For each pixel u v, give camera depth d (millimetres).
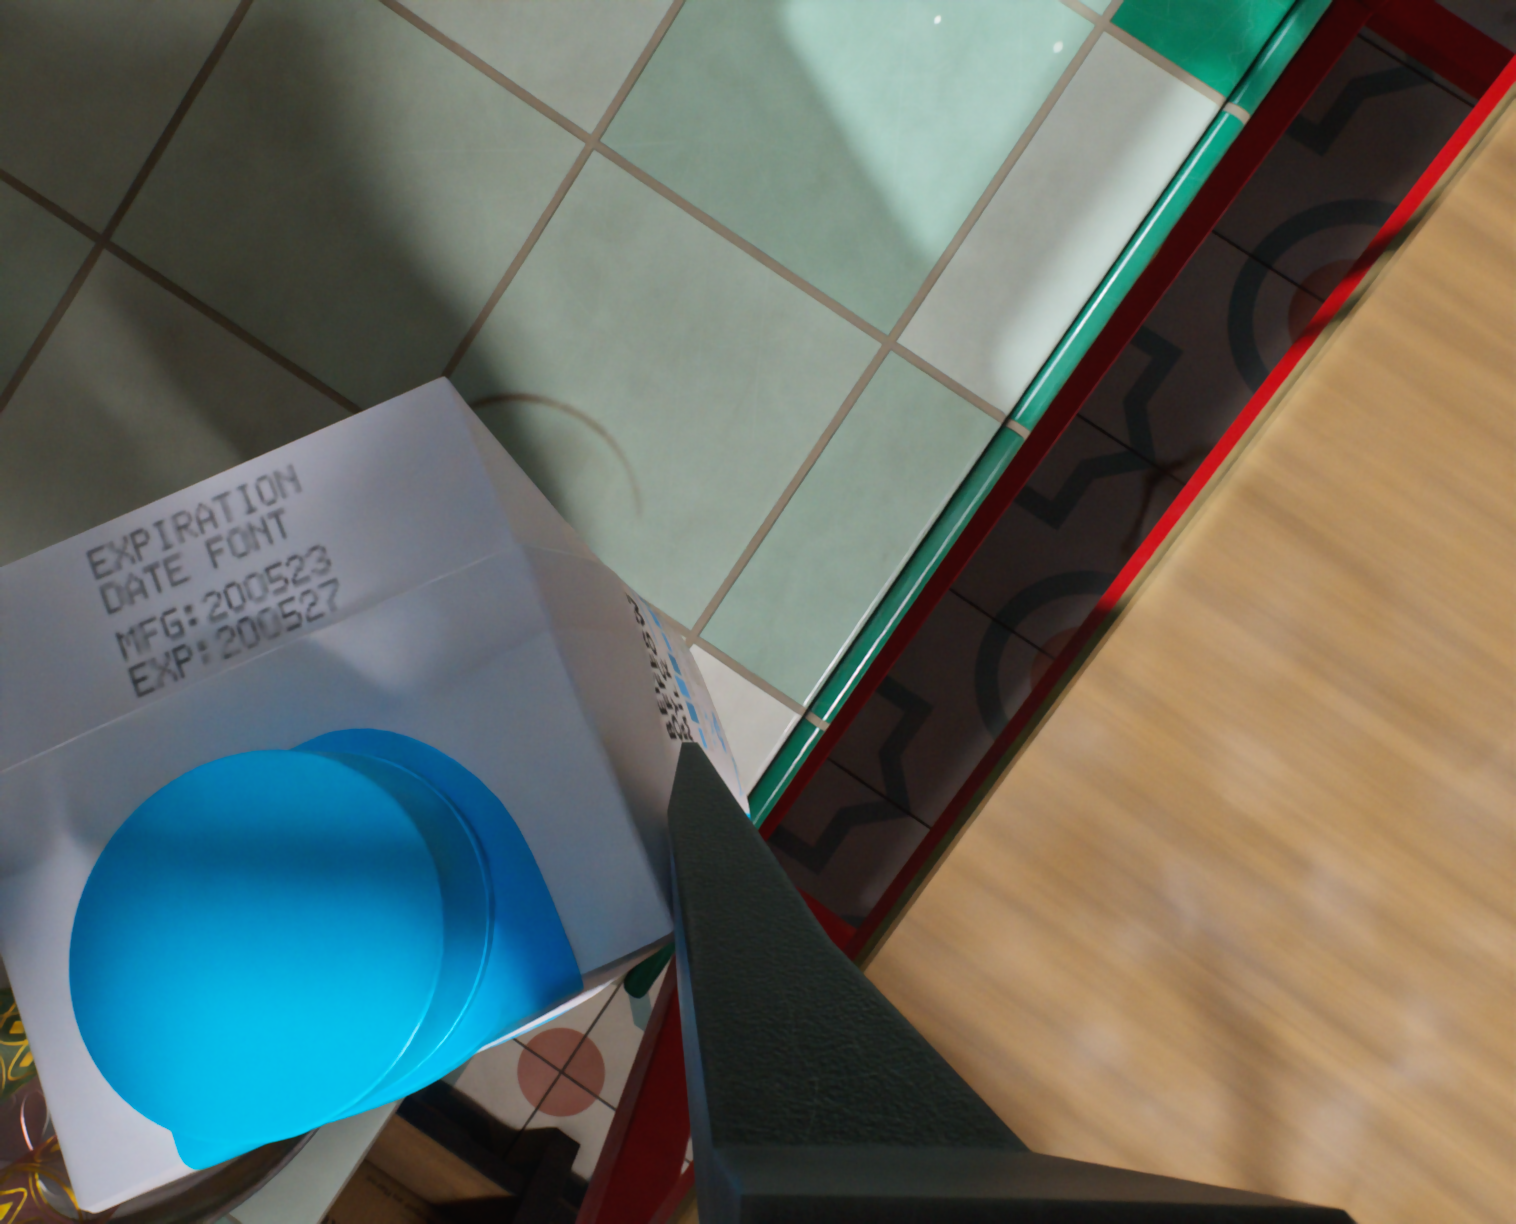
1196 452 1194
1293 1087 384
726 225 361
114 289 373
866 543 363
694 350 363
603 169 362
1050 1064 389
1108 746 382
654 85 360
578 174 363
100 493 377
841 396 361
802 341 361
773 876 96
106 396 375
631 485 366
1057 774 384
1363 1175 384
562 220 364
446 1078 1274
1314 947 382
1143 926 385
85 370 375
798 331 361
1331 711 378
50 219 373
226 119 369
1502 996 379
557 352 366
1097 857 384
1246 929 383
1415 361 371
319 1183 699
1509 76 396
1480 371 370
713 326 363
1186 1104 386
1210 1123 386
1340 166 1174
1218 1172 387
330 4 365
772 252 360
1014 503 1208
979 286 357
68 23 370
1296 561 376
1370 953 381
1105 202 354
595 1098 1266
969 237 357
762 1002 80
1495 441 371
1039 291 356
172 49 369
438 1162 1153
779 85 358
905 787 1229
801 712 367
